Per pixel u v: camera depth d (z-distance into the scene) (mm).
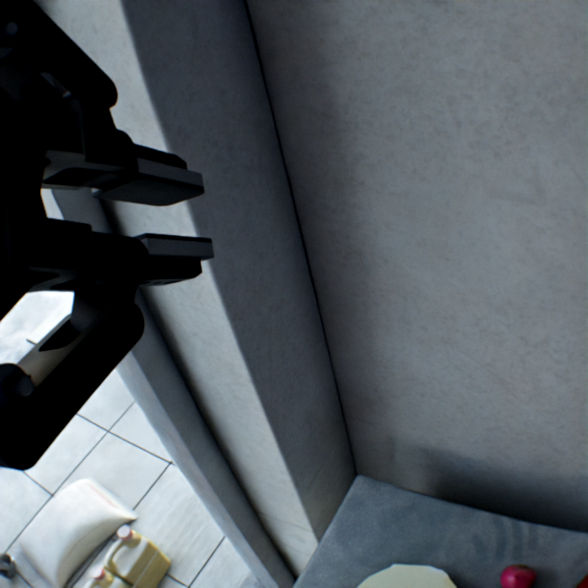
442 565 468
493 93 325
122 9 276
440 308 475
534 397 480
